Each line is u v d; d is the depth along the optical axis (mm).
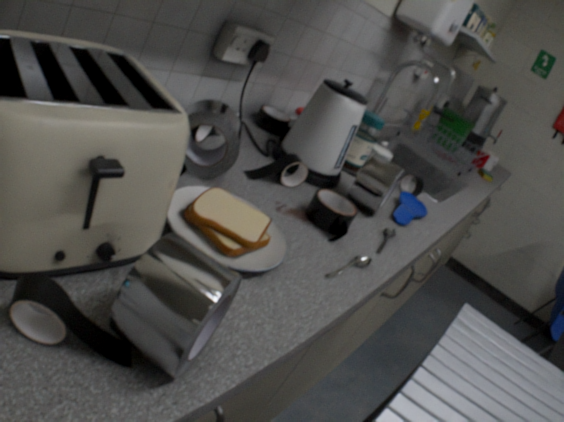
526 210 2978
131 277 316
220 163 749
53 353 286
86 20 632
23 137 278
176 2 784
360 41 1472
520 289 2992
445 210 1327
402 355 1991
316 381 1317
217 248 585
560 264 2844
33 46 409
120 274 439
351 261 758
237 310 499
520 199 2999
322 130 962
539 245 2927
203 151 796
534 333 2389
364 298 677
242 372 409
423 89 2293
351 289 674
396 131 2116
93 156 347
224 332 452
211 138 935
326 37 1295
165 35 812
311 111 975
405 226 1040
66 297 307
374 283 725
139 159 396
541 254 2918
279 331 502
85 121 332
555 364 1397
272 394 823
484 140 2745
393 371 1842
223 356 417
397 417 485
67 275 383
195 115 707
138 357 350
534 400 629
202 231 585
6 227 293
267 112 1153
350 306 628
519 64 2971
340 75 1499
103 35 683
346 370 1716
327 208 799
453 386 595
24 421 200
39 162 299
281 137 1175
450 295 2852
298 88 1336
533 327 2929
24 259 321
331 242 787
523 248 2987
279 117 1228
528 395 639
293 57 1222
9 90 349
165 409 311
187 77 934
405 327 2244
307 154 973
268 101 1248
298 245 720
